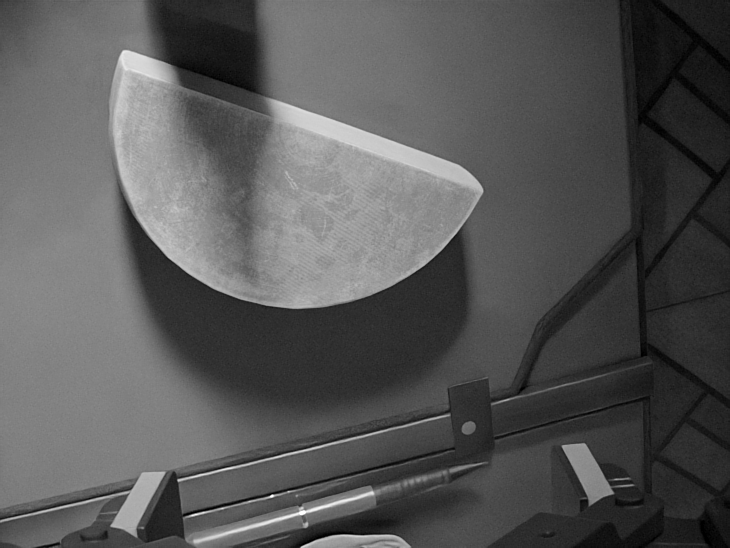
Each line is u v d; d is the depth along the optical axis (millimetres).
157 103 407
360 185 433
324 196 432
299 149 423
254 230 431
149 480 244
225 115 413
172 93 406
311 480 511
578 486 222
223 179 422
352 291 450
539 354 522
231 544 503
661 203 1567
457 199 444
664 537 203
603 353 530
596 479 225
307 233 436
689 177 1563
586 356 529
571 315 519
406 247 447
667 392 1684
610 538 187
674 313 1637
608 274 516
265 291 442
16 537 488
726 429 1736
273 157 422
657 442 1713
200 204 424
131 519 221
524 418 525
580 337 524
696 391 1696
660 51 1486
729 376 1701
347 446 509
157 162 415
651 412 1690
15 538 489
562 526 186
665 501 1759
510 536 184
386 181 435
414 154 453
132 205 420
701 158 1557
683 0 1467
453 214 446
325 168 427
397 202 439
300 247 437
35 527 489
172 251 429
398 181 436
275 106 434
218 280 437
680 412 1703
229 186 423
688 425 1716
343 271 445
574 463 235
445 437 519
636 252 517
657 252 1594
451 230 448
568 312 518
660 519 204
